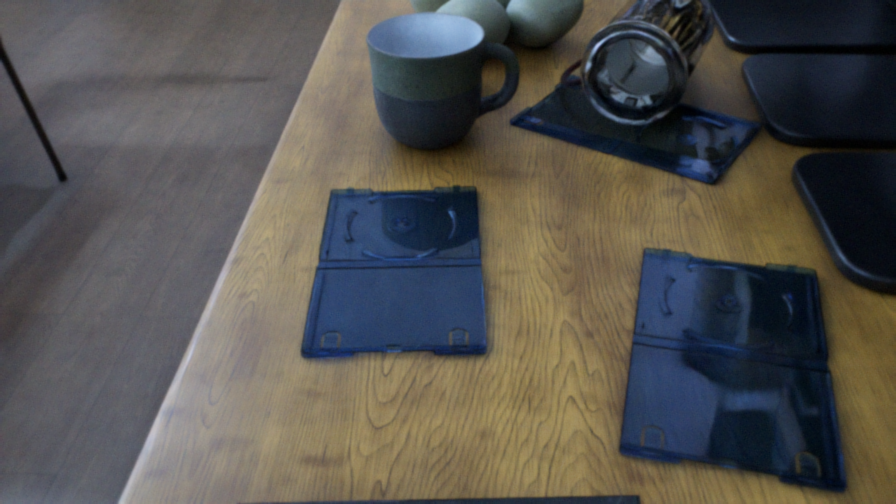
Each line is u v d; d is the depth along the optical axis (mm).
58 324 1958
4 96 2926
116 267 2129
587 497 410
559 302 548
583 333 524
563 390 486
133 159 2560
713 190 651
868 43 835
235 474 443
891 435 454
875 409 469
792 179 654
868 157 662
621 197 646
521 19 840
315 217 633
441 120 674
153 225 2275
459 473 440
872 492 425
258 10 3527
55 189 2432
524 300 551
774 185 655
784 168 674
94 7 3596
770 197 641
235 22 3426
